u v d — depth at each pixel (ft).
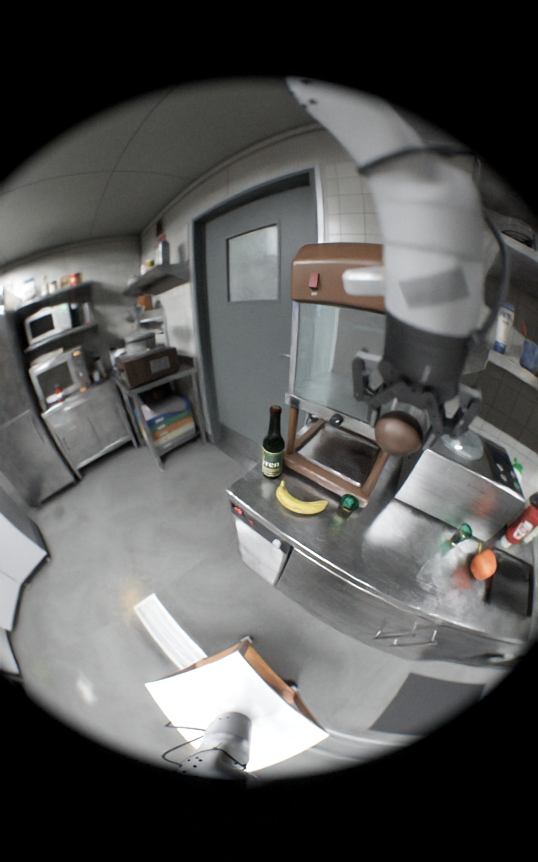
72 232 2.089
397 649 1.051
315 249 0.911
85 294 4.033
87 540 3.227
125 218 2.759
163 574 2.985
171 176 1.595
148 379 4.187
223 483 5.096
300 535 1.388
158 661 1.454
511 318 0.516
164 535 3.742
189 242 3.160
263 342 3.642
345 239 1.566
